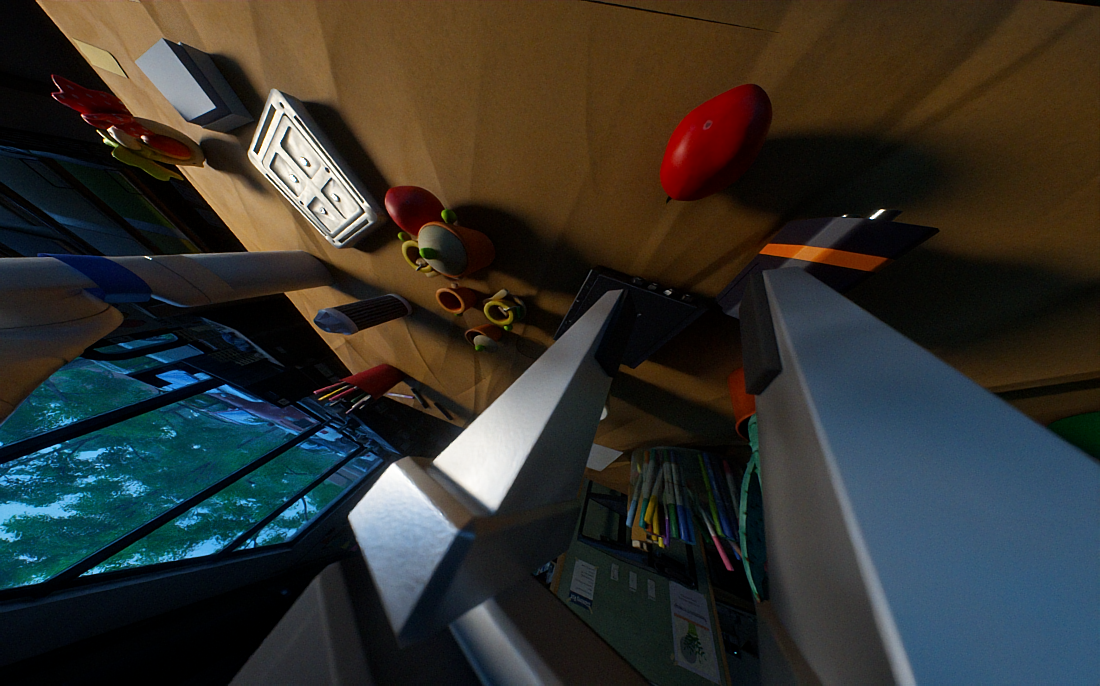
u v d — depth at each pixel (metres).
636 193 0.193
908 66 0.118
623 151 0.176
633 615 1.683
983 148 0.127
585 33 0.143
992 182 0.134
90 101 0.237
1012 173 0.130
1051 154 0.122
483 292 0.336
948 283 0.171
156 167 0.295
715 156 0.126
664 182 0.153
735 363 0.283
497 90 0.175
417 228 0.231
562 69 0.157
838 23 0.116
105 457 14.023
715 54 0.133
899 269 0.174
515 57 0.160
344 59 0.192
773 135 0.148
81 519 15.828
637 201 0.196
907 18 0.111
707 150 0.125
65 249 0.771
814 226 0.139
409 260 0.296
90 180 0.803
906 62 0.117
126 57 0.253
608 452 0.619
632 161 0.179
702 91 0.144
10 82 0.585
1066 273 0.149
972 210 0.144
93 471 13.341
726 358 0.282
